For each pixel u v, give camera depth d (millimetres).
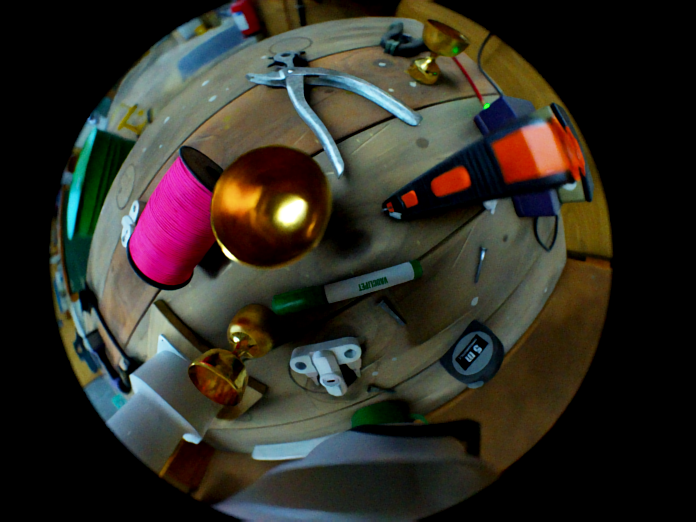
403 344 173
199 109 134
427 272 162
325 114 141
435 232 157
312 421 194
